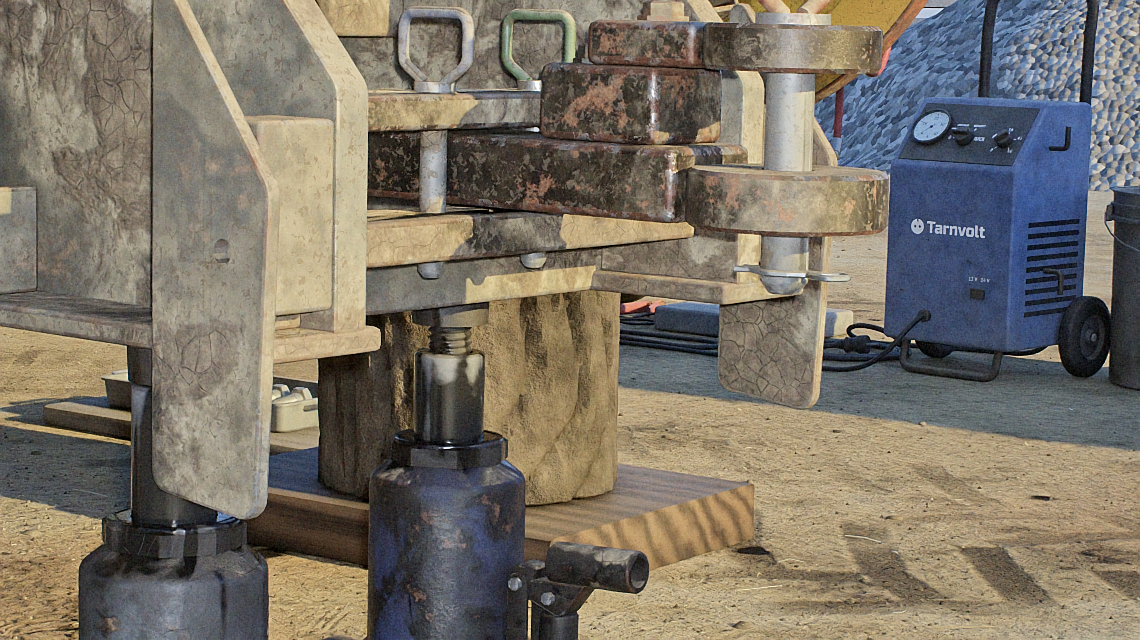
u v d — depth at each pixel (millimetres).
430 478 1890
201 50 1483
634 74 1616
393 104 1618
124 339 1566
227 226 1479
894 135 10558
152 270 1526
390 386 2816
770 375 1982
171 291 1516
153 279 1525
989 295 4347
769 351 1980
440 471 1894
